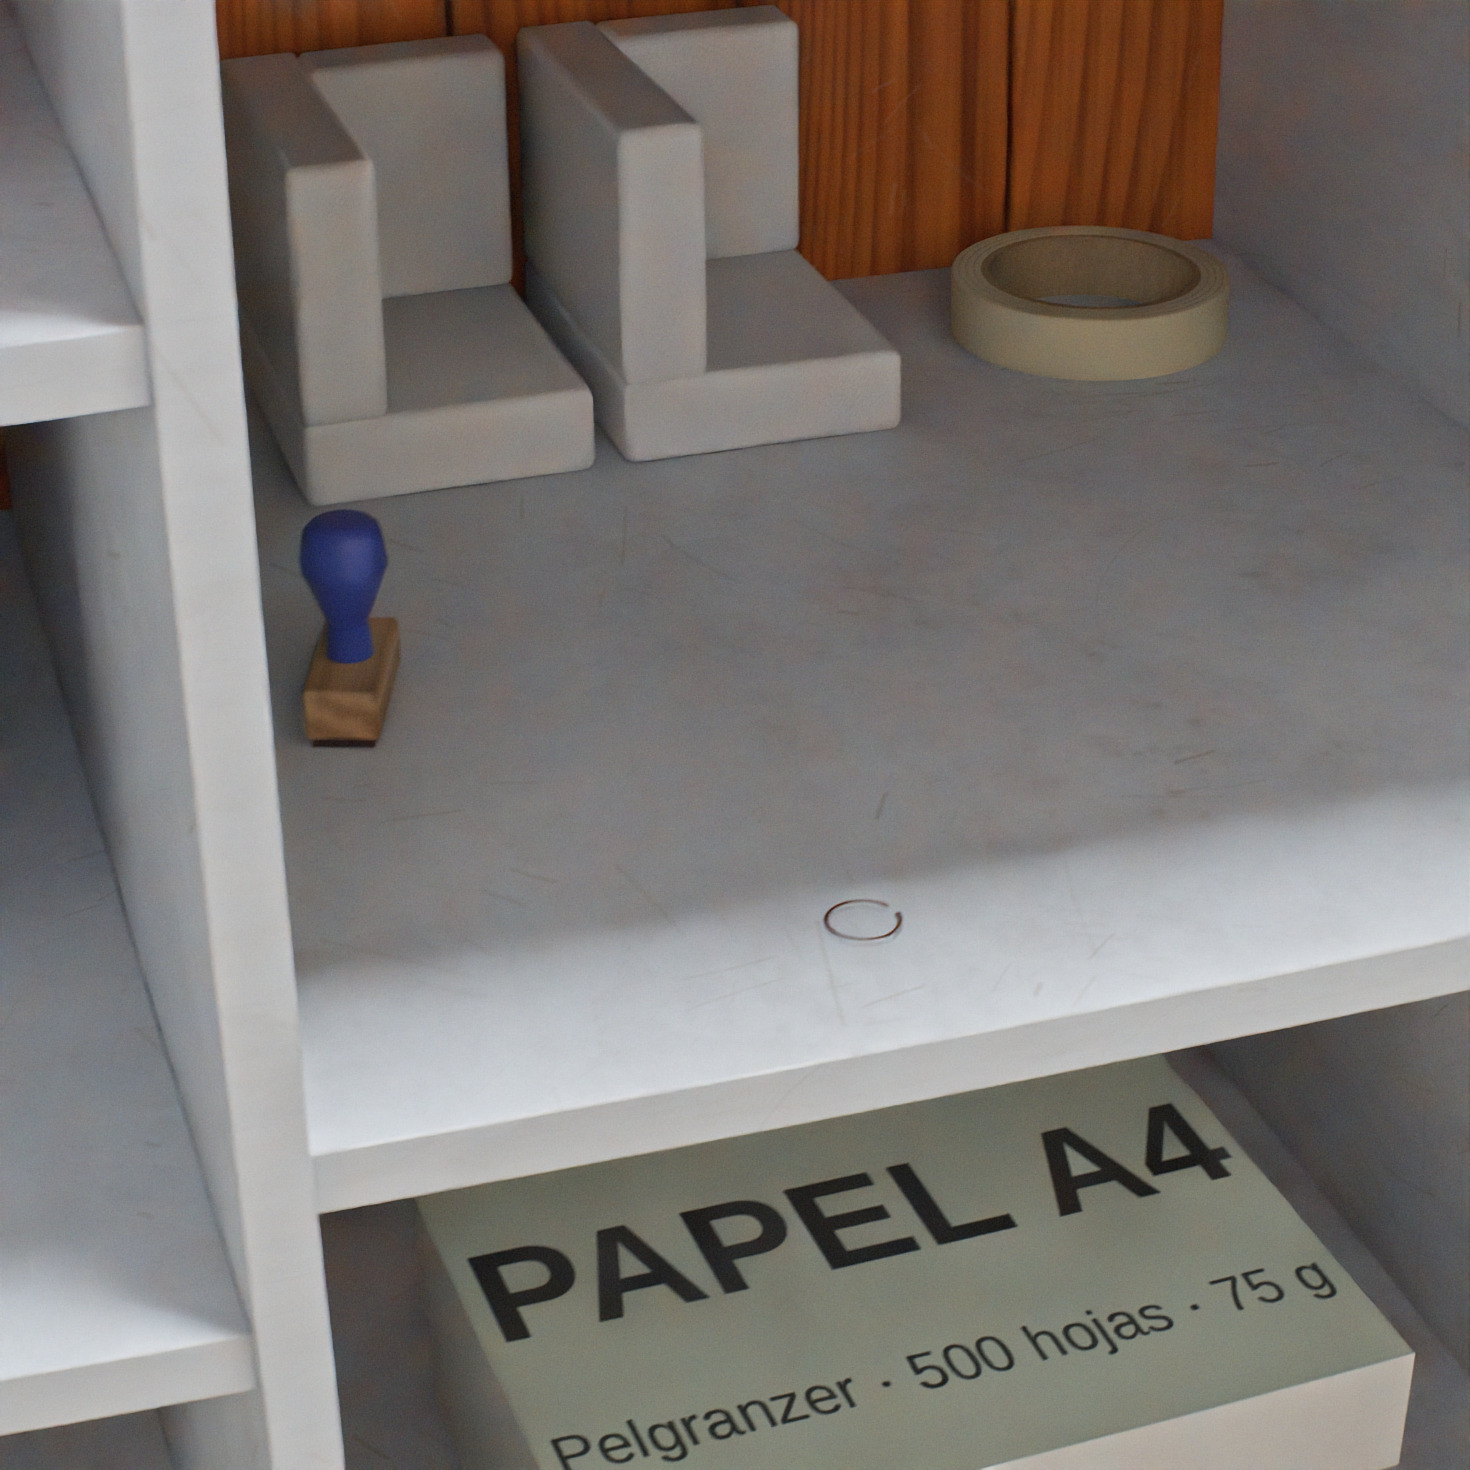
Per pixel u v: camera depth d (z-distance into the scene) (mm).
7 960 912
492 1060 777
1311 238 1209
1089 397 1144
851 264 1252
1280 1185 1338
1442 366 1127
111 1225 800
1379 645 968
